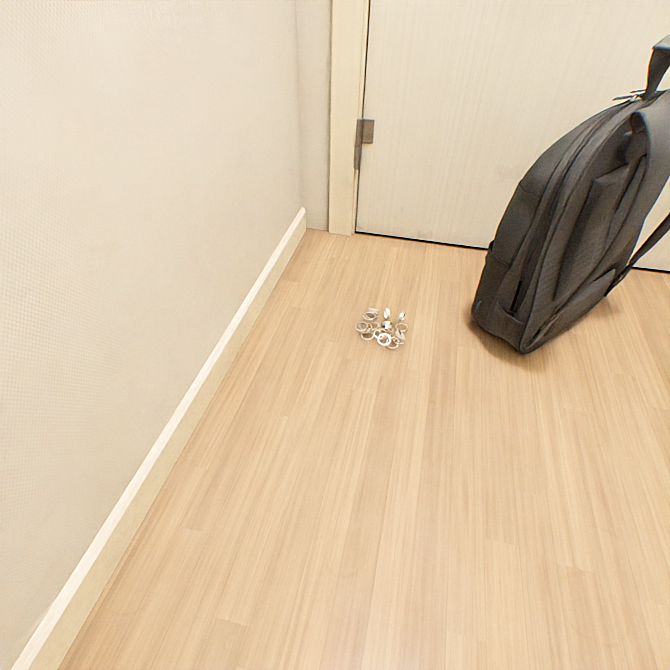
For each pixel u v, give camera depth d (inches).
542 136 35.01
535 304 27.82
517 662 19.07
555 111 33.77
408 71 34.25
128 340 20.01
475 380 30.40
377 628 19.79
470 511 23.68
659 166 21.04
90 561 19.64
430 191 39.78
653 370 31.37
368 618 20.06
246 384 29.83
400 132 37.17
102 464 19.80
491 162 37.06
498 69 32.90
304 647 19.26
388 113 36.46
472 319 35.06
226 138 25.90
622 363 31.81
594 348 32.88
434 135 36.72
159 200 20.51
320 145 39.42
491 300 30.96
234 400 28.82
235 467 25.33
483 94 34.10
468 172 37.98
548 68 32.22
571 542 22.67
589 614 20.42
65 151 15.01
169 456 24.69
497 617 20.21
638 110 20.72
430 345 32.84
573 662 19.14
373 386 29.86
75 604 19.05
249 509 23.56
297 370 30.82
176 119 20.80
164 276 21.94
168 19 19.16
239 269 30.98
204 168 24.00
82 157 15.75
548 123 34.37
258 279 34.80
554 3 29.98
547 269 26.77
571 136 24.61
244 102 27.44
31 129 13.70
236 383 29.88
